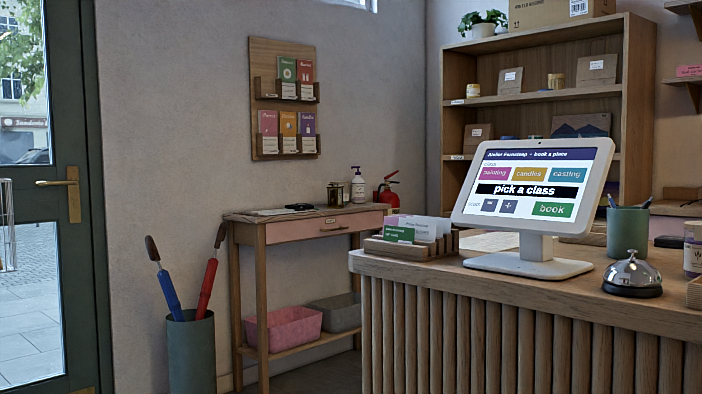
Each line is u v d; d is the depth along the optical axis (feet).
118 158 7.517
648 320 2.558
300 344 8.873
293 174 9.574
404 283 3.807
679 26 8.384
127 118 7.572
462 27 9.953
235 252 8.667
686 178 8.458
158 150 7.896
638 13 8.781
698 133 8.303
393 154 11.304
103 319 7.550
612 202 3.751
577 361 2.938
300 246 9.764
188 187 8.243
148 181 7.820
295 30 9.443
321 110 9.931
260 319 8.213
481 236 4.667
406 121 11.525
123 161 7.565
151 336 7.969
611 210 3.642
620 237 3.601
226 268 8.760
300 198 9.708
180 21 8.021
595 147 3.192
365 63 10.623
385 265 3.730
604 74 8.575
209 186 8.480
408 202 11.704
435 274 3.430
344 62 10.251
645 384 2.699
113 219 7.514
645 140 8.477
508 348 3.231
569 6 8.474
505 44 9.715
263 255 8.178
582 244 4.220
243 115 8.827
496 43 9.614
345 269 10.545
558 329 3.002
